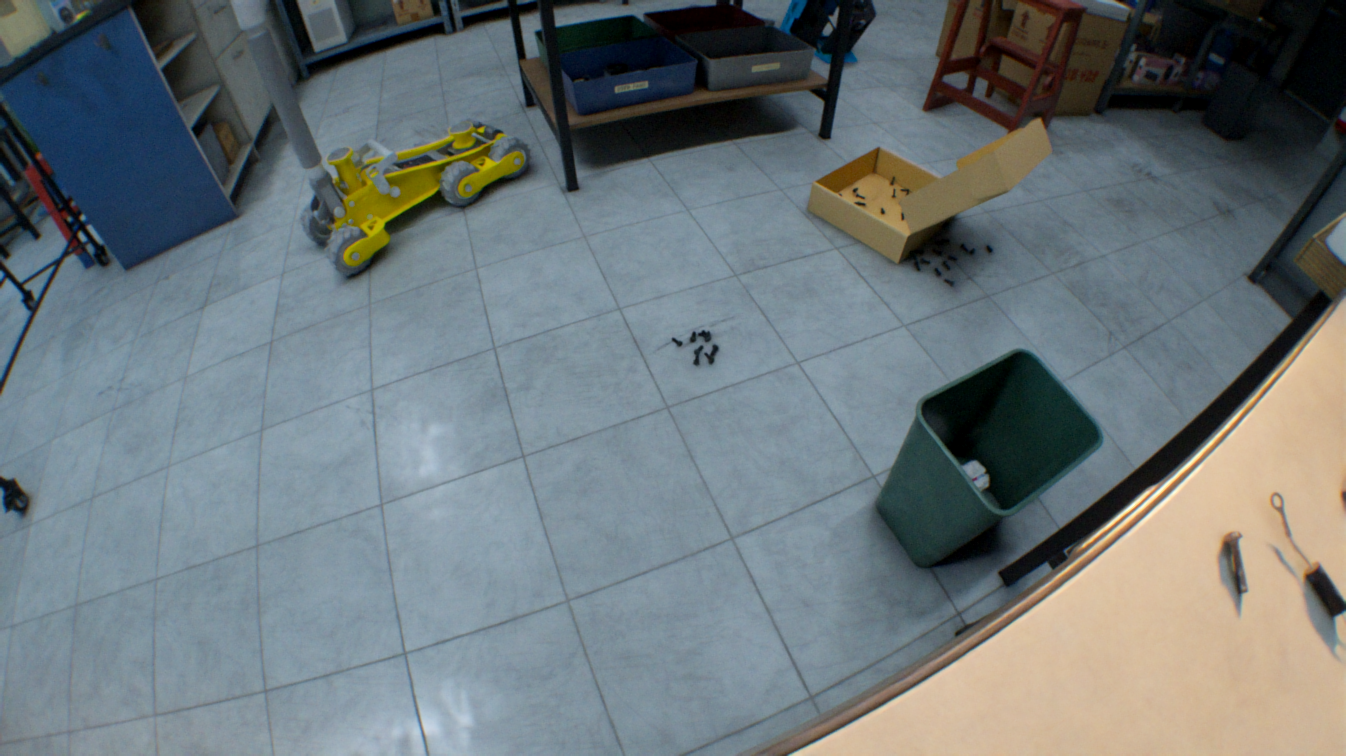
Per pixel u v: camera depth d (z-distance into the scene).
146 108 1.156
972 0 2.021
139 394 1.126
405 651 0.800
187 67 1.429
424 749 0.707
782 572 0.890
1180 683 0.110
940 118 1.908
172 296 1.367
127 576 0.826
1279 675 0.103
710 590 0.874
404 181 1.389
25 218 1.683
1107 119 2.114
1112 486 0.956
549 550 0.916
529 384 1.129
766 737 0.731
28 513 0.884
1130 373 1.136
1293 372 0.179
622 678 0.788
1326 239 0.256
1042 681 0.117
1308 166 2.311
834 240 1.407
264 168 1.821
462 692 0.766
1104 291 1.316
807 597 0.862
